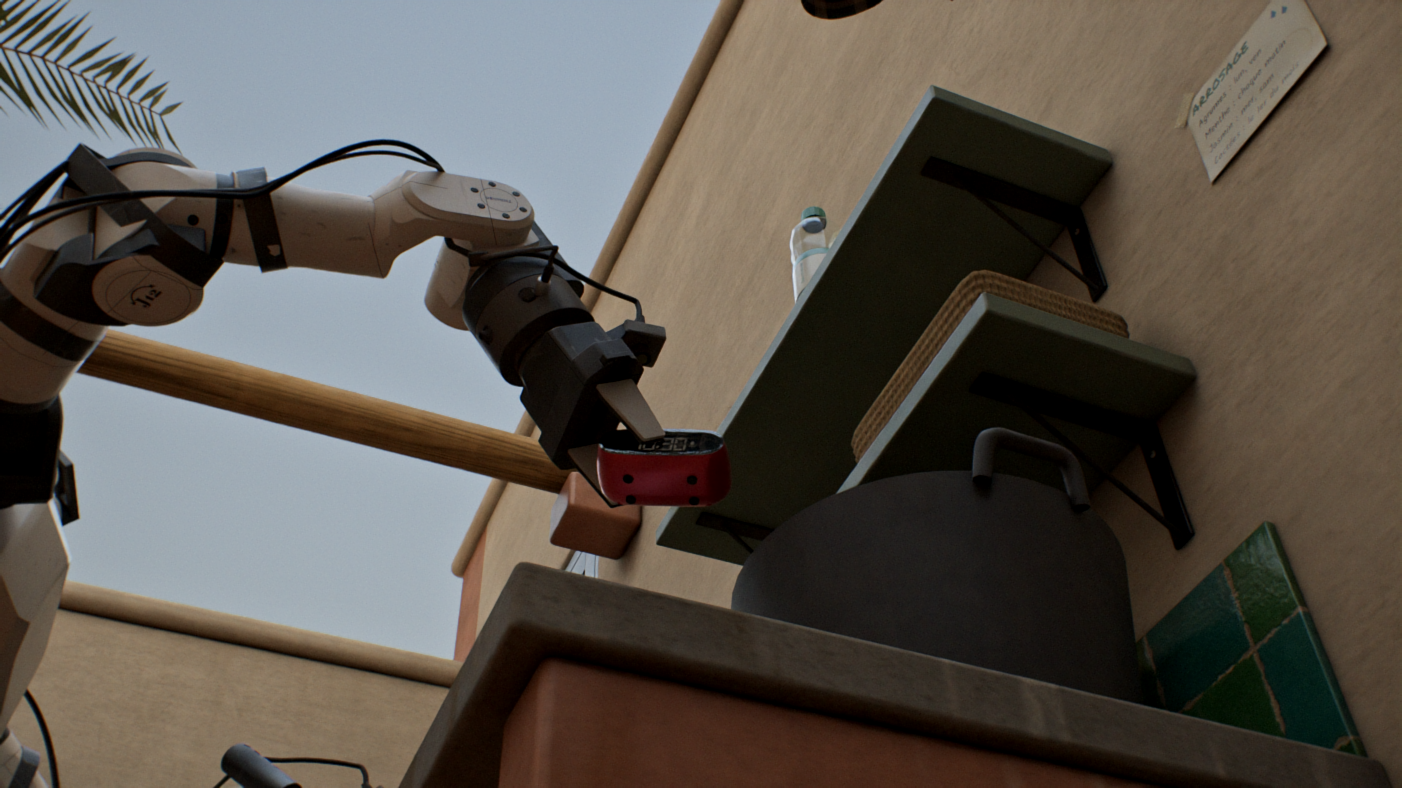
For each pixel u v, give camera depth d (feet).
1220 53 4.156
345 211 3.716
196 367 7.939
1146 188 4.329
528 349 3.699
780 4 8.686
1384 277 3.291
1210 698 3.410
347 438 8.251
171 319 3.612
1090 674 3.015
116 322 3.607
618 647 2.325
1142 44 4.579
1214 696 3.399
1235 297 3.783
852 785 2.364
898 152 4.488
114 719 10.505
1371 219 3.382
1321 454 3.326
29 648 4.339
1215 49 4.185
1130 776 2.652
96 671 10.700
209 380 7.947
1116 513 4.020
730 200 8.547
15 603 4.106
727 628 2.443
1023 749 2.572
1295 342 3.515
